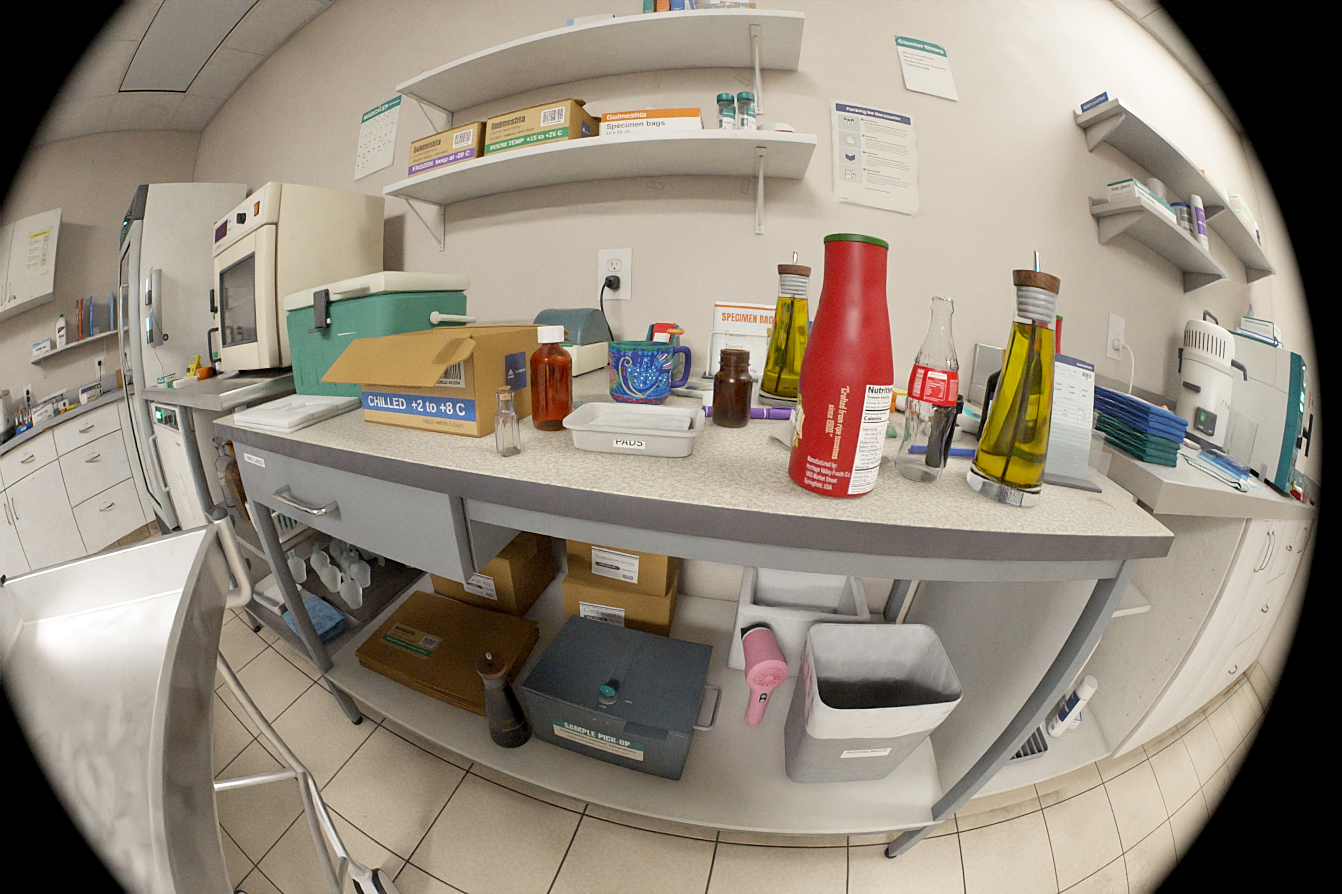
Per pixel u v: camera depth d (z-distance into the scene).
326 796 0.567
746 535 0.308
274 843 0.371
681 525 0.320
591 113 0.851
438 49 0.849
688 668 0.687
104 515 0.898
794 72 0.699
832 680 0.685
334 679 0.724
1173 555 0.392
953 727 0.598
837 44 0.636
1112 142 0.401
